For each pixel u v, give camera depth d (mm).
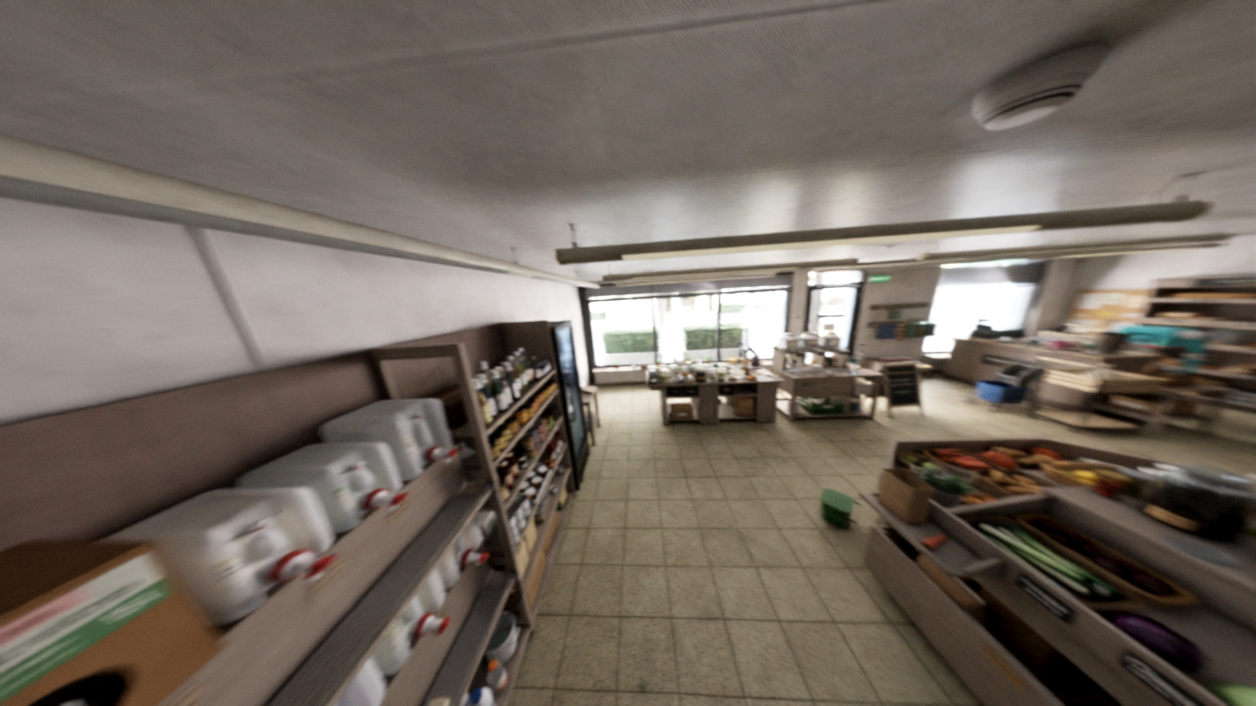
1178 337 3153
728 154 572
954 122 504
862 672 1265
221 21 257
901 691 1199
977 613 1196
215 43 278
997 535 1170
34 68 292
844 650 1344
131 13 246
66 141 408
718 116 444
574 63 327
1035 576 990
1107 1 291
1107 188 996
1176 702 731
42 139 401
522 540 1520
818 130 503
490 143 480
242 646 533
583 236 1250
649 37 300
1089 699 1013
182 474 625
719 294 4982
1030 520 1240
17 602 342
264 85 331
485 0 253
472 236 1125
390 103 373
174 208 357
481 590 1266
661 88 376
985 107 424
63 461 499
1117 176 868
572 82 356
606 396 4958
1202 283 3373
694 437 3385
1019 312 4855
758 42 314
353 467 749
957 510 1276
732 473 2682
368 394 1059
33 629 342
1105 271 4274
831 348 3669
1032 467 1576
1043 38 333
